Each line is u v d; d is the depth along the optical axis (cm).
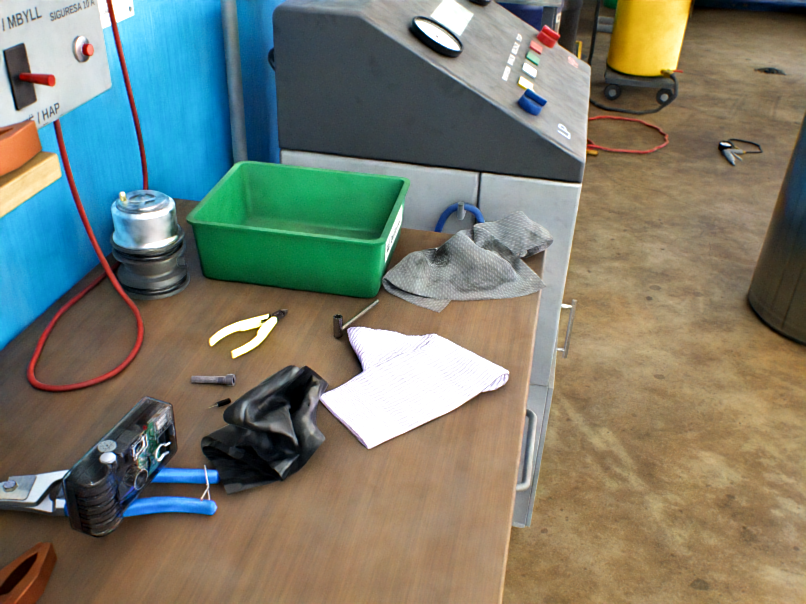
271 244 101.6
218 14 137.0
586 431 212.6
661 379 233.2
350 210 118.7
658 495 193.9
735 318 262.6
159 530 70.7
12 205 49.6
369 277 101.9
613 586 171.0
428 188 131.4
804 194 234.3
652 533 183.8
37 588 63.9
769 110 445.1
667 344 248.5
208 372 90.0
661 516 188.2
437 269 108.9
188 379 88.8
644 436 211.8
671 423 216.7
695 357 243.1
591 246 301.9
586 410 220.0
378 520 72.5
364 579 67.0
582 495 192.9
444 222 130.5
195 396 86.4
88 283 105.2
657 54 434.5
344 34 121.3
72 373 89.0
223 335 95.6
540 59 151.6
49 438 80.1
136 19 111.7
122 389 87.0
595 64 512.7
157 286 101.7
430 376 89.1
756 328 258.0
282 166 117.5
